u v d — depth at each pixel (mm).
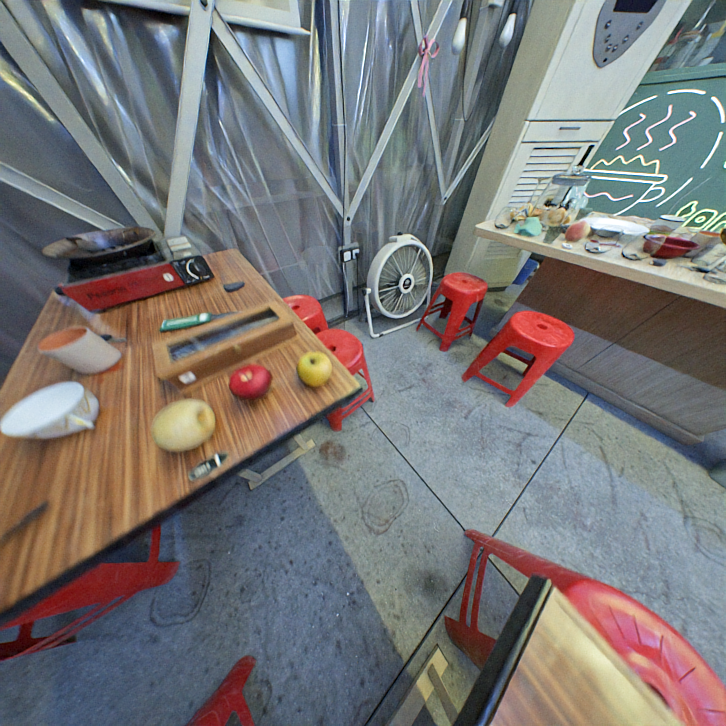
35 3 991
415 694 572
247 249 2163
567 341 911
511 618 231
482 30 1017
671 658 362
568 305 1166
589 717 180
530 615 219
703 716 326
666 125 1293
